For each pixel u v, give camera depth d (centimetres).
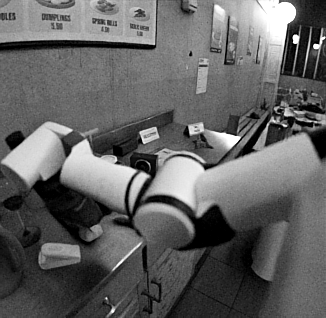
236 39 226.5
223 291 125.3
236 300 119.3
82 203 43.0
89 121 91.4
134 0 89.2
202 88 183.0
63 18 65.1
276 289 9.5
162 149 106.5
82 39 74.5
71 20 67.9
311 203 9.1
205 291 125.5
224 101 247.5
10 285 36.0
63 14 64.5
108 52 89.1
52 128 35.4
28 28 56.4
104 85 92.9
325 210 7.8
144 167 81.9
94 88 88.7
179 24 128.1
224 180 24.3
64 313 35.2
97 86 89.7
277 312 6.4
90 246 51.4
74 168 30.9
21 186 32.3
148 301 74.6
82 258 47.9
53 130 35.1
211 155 103.2
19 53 58.3
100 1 74.9
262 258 128.3
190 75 159.0
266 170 21.5
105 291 47.1
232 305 116.3
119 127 109.0
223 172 25.6
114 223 59.5
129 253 50.4
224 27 191.5
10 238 32.9
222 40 194.1
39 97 69.0
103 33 81.6
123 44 92.7
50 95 72.5
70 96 79.8
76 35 71.8
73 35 70.8
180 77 147.3
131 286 58.2
